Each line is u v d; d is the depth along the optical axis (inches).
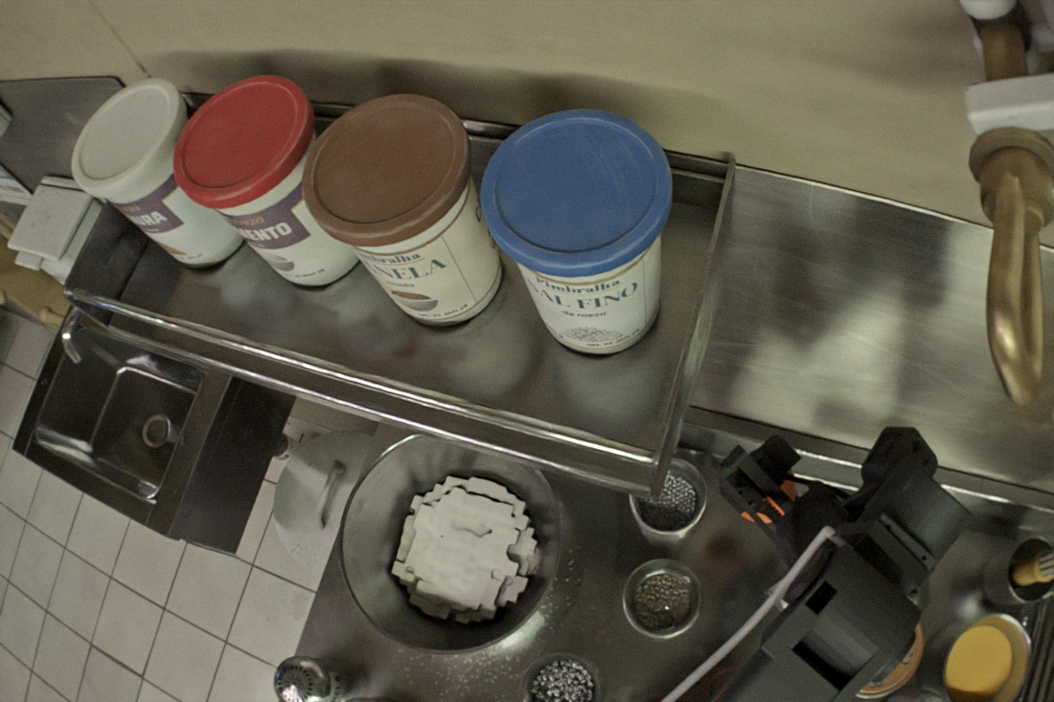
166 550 73.90
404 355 16.84
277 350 15.48
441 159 13.12
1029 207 7.27
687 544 32.24
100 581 73.84
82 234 28.30
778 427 29.60
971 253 14.77
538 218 12.29
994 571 27.03
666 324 16.00
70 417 44.39
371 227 12.76
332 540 55.78
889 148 13.16
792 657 13.76
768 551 31.43
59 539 76.80
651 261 13.31
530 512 33.43
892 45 10.79
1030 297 7.55
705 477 33.22
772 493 20.16
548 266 11.91
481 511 33.31
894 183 14.04
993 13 8.22
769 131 14.16
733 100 13.72
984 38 8.59
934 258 15.54
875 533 15.30
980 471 26.54
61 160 27.36
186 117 16.16
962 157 12.43
